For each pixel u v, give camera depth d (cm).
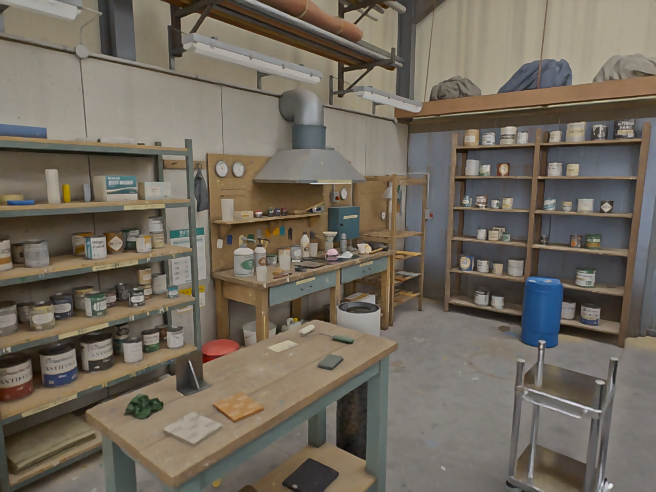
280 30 349.6
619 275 456.6
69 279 267.6
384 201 550.4
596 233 464.9
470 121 533.6
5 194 228.5
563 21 484.3
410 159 590.4
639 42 445.2
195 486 121.7
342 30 379.7
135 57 287.1
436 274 587.5
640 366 386.8
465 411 310.7
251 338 344.6
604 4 459.4
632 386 349.3
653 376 367.2
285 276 338.8
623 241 450.7
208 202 342.9
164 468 114.9
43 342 222.8
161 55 323.7
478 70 546.9
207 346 317.9
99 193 253.6
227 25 367.3
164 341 308.1
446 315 528.4
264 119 380.4
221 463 129.6
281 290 334.8
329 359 179.8
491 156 523.2
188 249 285.8
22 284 248.0
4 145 201.3
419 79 598.1
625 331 429.2
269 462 254.0
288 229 415.6
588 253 471.9
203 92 329.1
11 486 218.0
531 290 426.0
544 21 447.0
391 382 354.3
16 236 243.3
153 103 298.7
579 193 470.2
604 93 410.5
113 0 272.5
